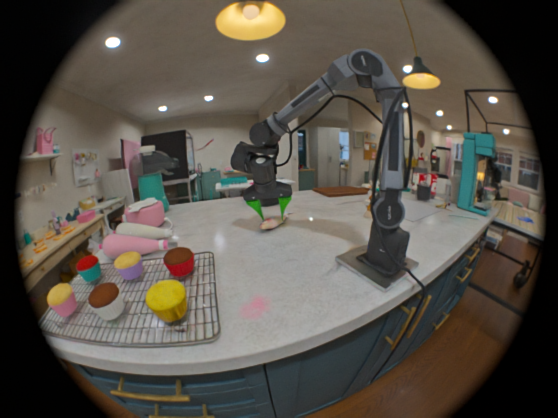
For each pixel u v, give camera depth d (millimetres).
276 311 270
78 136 1503
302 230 583
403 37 1133
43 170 884
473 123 3098
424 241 449
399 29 1023
